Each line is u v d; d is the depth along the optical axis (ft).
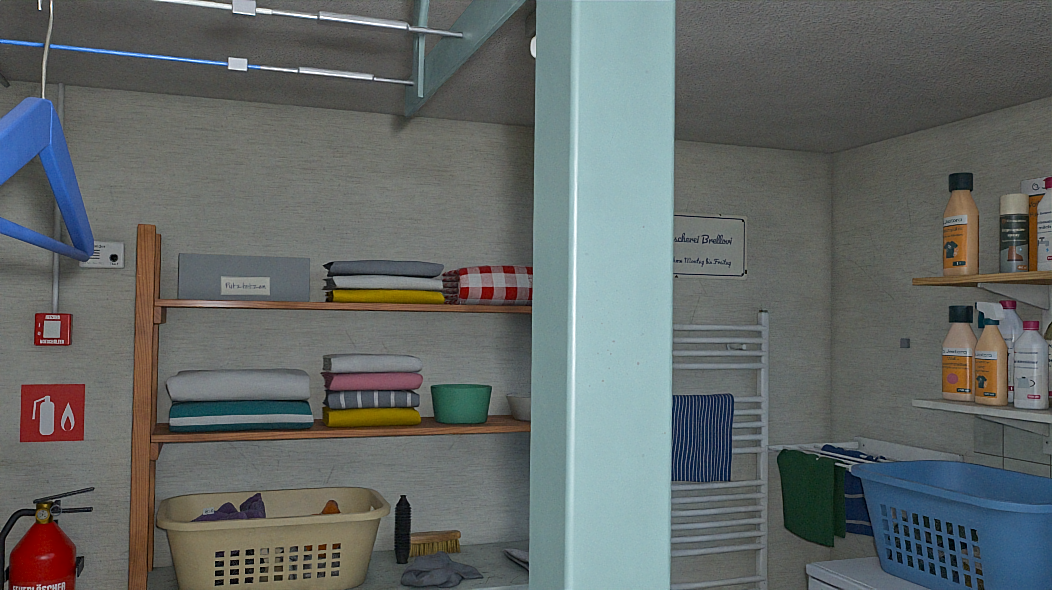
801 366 10.393
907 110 8.418
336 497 8.369
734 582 9.728
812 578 7.527
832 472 8.514
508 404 9.204
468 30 2.474
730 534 9.730
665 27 1.567
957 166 8.805
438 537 8.578
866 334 9.972
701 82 7.540
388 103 8.416
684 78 7.424
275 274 7.649
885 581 7.065
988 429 8.381
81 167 7.938
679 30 6.212
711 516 9.959
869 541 9.855
